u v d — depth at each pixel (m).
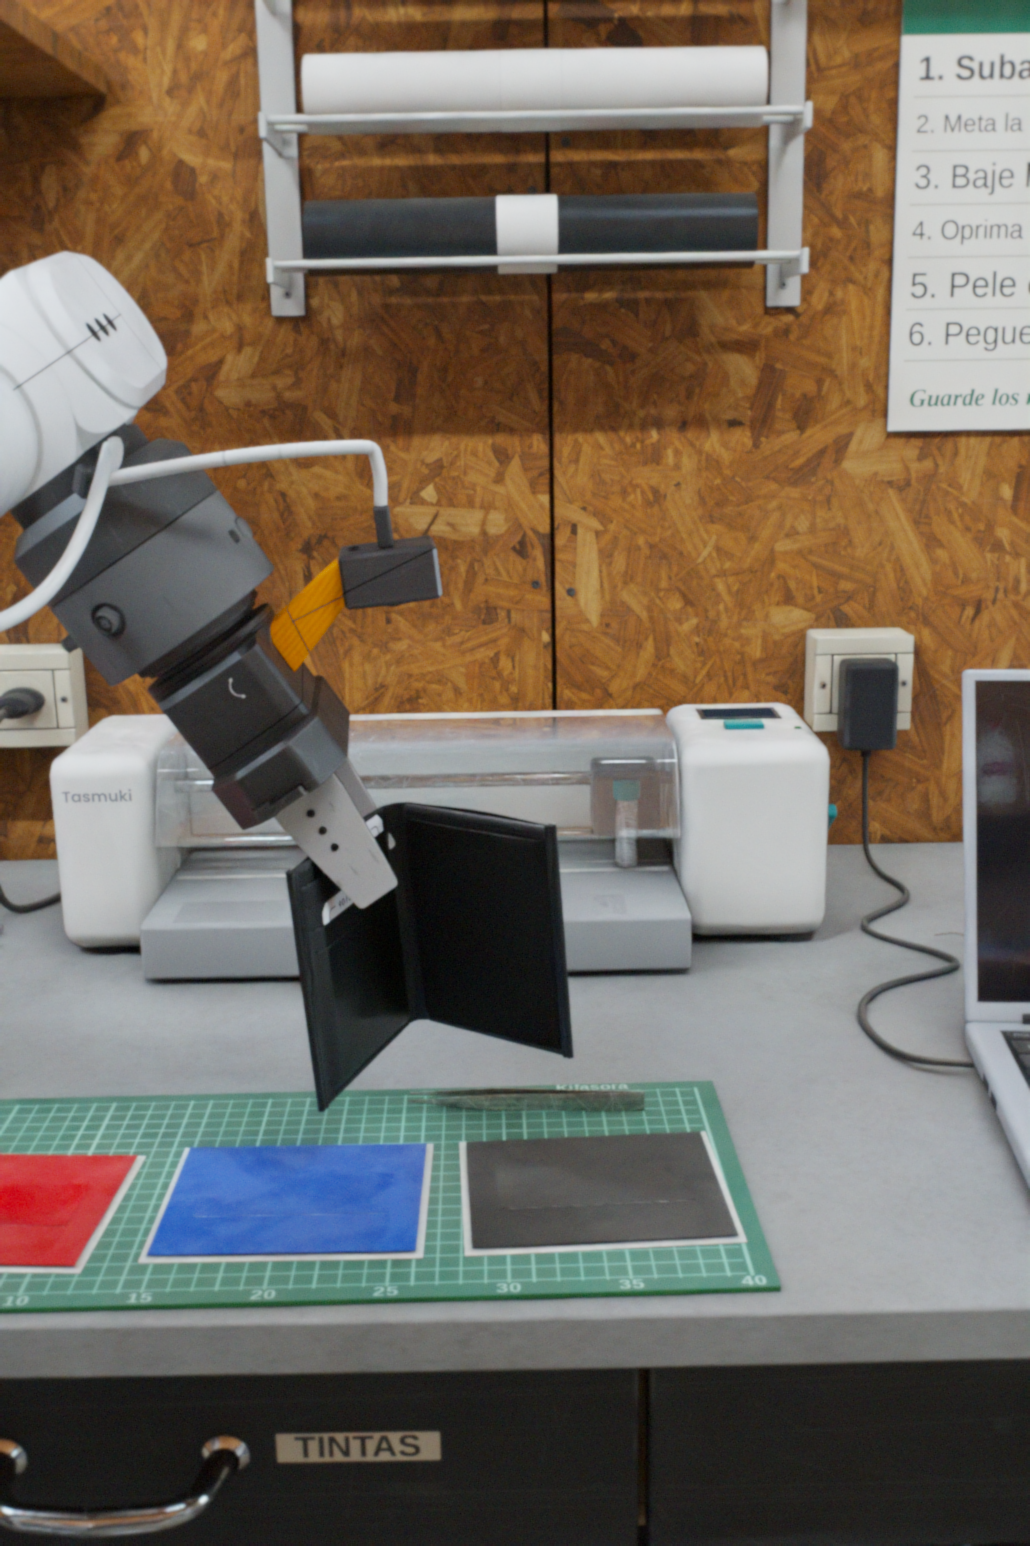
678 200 1.032
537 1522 0.667
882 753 1.204
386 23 1.074
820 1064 0.828
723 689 1.191
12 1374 0.614
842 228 1.109
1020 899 0.840
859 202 1.104
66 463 0.563
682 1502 0.665
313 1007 0.676
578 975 0.959
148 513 0.619
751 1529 0.669
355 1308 0.617
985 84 1.081
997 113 1.086
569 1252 0.648
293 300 1.114
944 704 1.194
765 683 1.190
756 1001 0.914
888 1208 0.683
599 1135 0.749
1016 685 0.849
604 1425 0.656
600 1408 0.654
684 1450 0.659
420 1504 0.665
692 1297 0.620
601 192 1.102
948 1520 0.668
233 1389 0.650
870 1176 0.711
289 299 1.114
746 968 0.965
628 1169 0.710
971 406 1.135
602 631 1.179
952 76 1.080
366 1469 0.660
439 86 1.006
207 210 1.104
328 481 1.151
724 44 1.078
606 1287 0.623
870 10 1.073
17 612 0.504
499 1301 0.620
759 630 1.180
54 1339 0.610
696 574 1.169
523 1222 0.668
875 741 1.128
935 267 1.111
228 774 0.638
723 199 1.033
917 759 1.205
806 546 1.164
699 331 1.126
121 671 0.640
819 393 1.137
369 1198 0.689
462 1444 0.658
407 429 1.142
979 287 1.115
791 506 1.157
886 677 1.116
